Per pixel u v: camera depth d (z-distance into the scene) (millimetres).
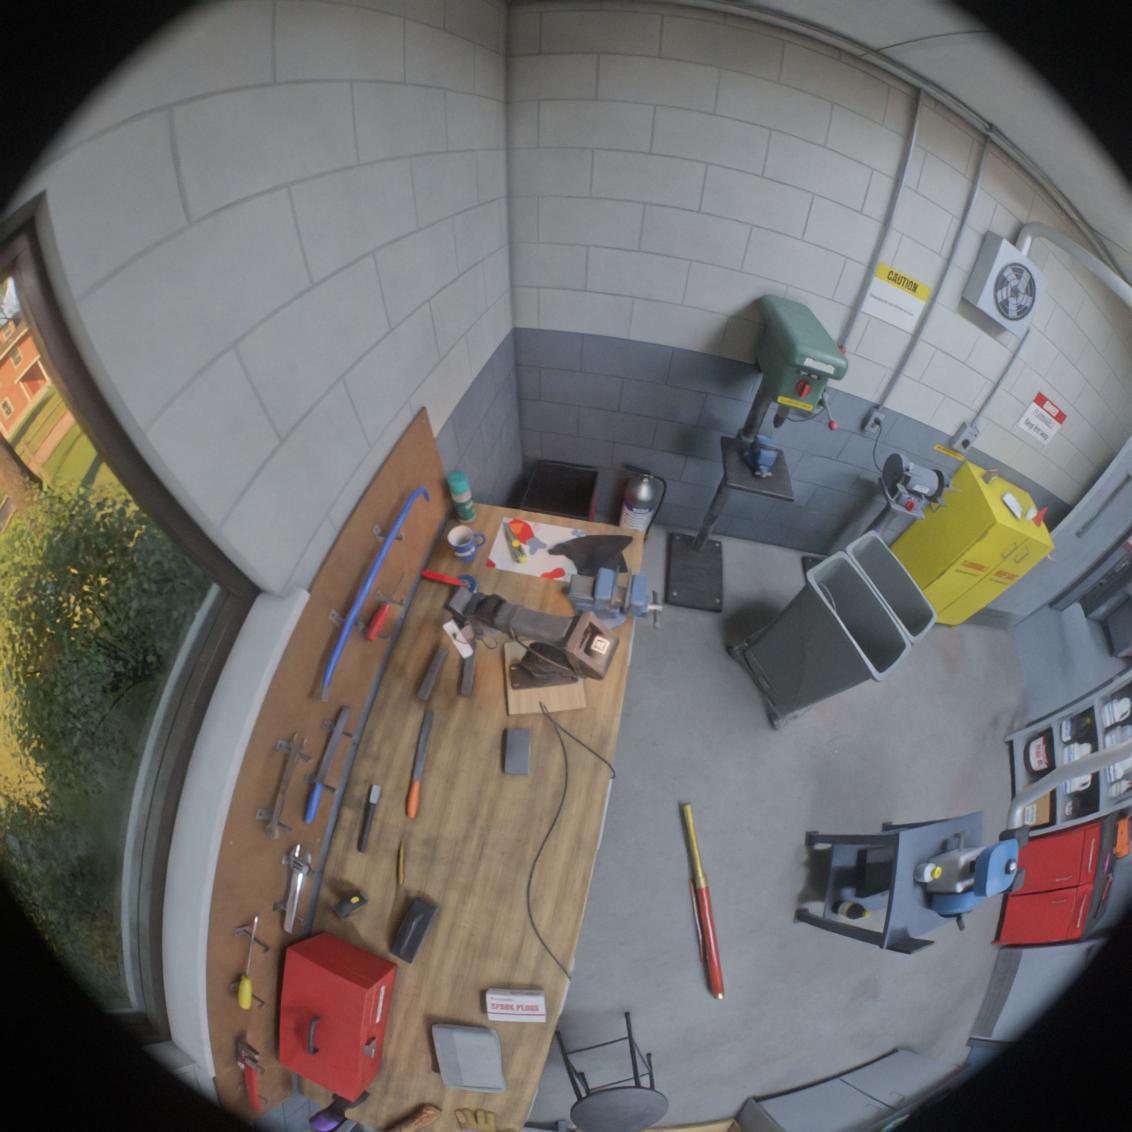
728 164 895
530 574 1268
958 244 736
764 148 803
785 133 727
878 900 1026
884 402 1444
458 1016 488
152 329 247
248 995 223
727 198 1006
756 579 2339
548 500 2379
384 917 647
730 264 1218
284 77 179
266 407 500
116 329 192
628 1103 358
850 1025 630
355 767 884
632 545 1348
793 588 2307
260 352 451
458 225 905
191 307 294
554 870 775
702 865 1415
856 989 804
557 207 1160
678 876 1389
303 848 620
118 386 225
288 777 565
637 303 1447
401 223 668
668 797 1621
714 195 1009
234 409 434
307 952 441
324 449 678
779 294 1257
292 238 413
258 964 331
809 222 979
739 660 2033
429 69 430
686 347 1565
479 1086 306
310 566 696
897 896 732
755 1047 700
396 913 661
